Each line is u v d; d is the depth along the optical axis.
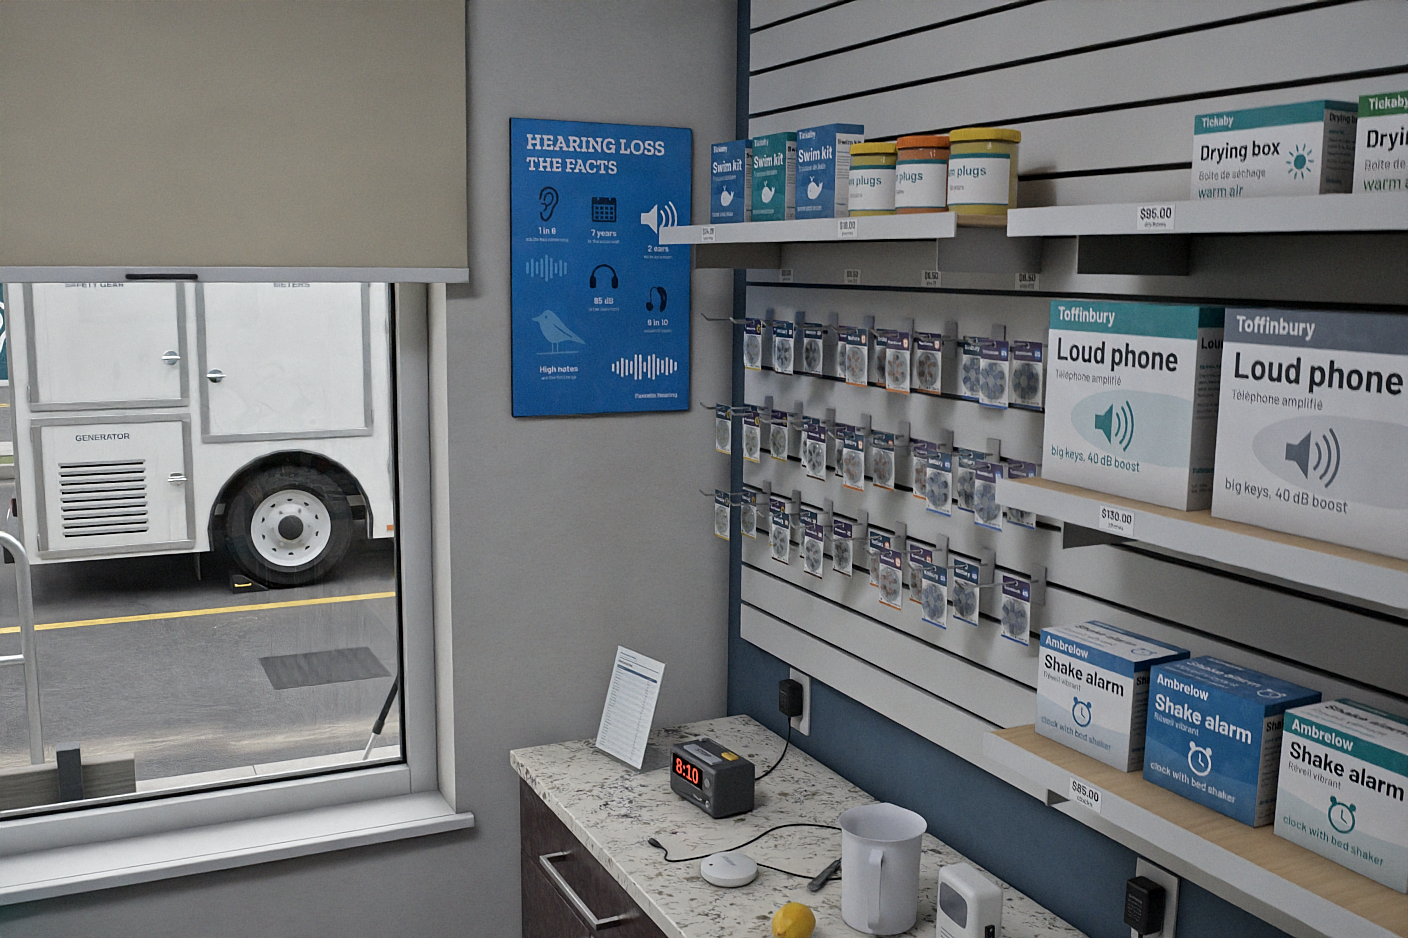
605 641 2.588
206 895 2.312
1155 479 1.382
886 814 1.842
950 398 1.956
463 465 2.410
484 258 2.372
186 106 2.088
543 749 2.435
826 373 2.257
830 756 2.366
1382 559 1.126
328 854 2.401
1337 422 1.177
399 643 2.568
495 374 2.412
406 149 2.253
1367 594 1.098
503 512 2.457
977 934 1.627
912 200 1.764
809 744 2.432
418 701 2.572
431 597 2.554
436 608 2.538
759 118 2.416
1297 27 1.361
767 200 2.173
